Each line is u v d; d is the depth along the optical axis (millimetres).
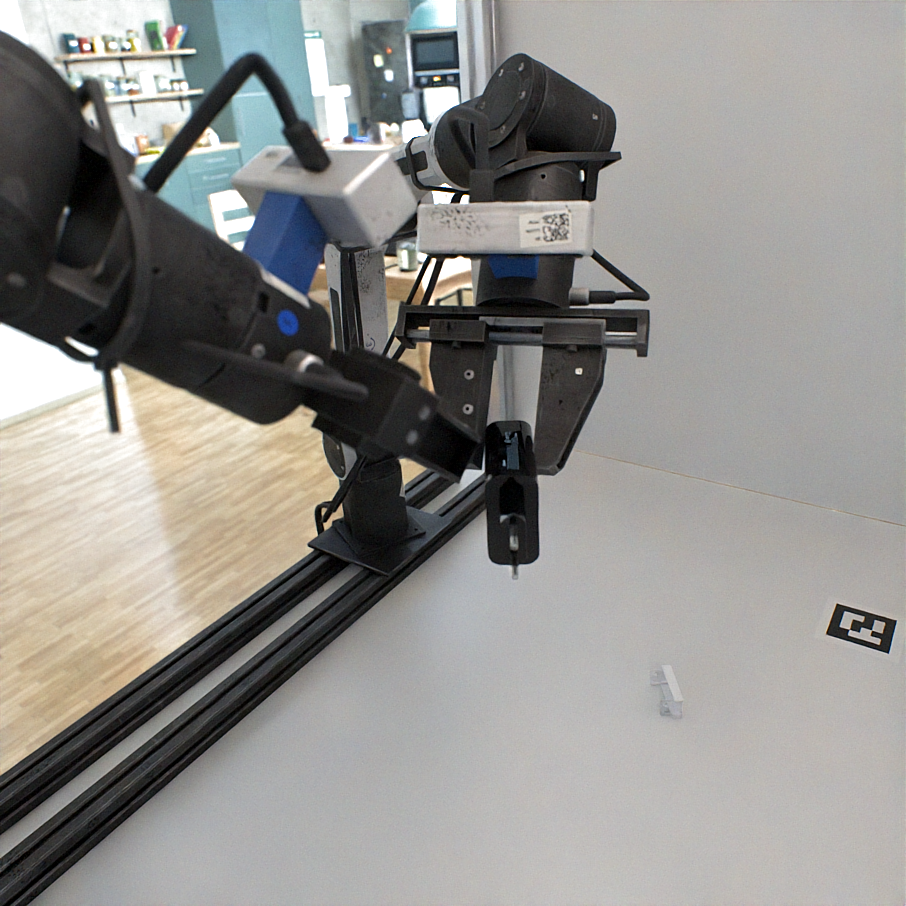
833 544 908
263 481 3031
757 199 876
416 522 941
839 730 666
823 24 773
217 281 261
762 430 986
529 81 441
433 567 923
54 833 599
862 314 863
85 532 2776
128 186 241
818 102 803
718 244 922
